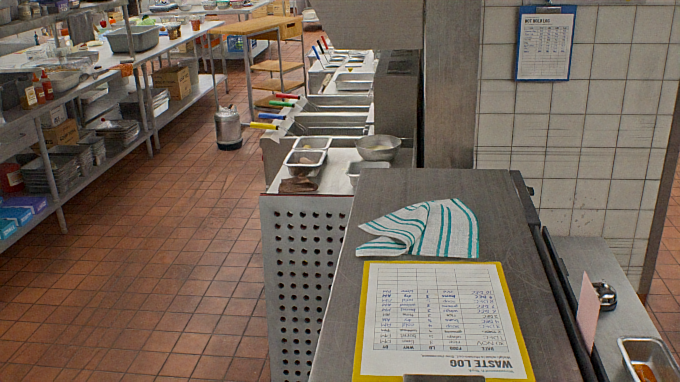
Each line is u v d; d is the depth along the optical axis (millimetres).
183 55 8571
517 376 693
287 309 2326
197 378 2565
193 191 4499
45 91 3666
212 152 5307
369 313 824
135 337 2850
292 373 2407
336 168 2471
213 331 2876
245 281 3289
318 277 2277
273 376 2430
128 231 3915
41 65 4514
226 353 2717
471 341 757
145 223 4018
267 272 2298
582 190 2582
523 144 2530
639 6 2235
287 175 2422
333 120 3140
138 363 2669
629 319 1412
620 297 1498
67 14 3848
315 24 12720
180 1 8784
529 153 2543
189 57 8401
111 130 4781
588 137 2479
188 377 2573
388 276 911
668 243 3467
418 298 852
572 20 2261
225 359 2678
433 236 1030
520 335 764
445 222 1077
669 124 2410
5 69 4029
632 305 1463
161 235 3844
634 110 2406
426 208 1079
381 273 920
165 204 4297
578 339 739
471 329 780
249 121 6155
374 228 1067
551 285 893
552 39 2301
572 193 2594
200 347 2764
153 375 2591
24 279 3386
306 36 11231
